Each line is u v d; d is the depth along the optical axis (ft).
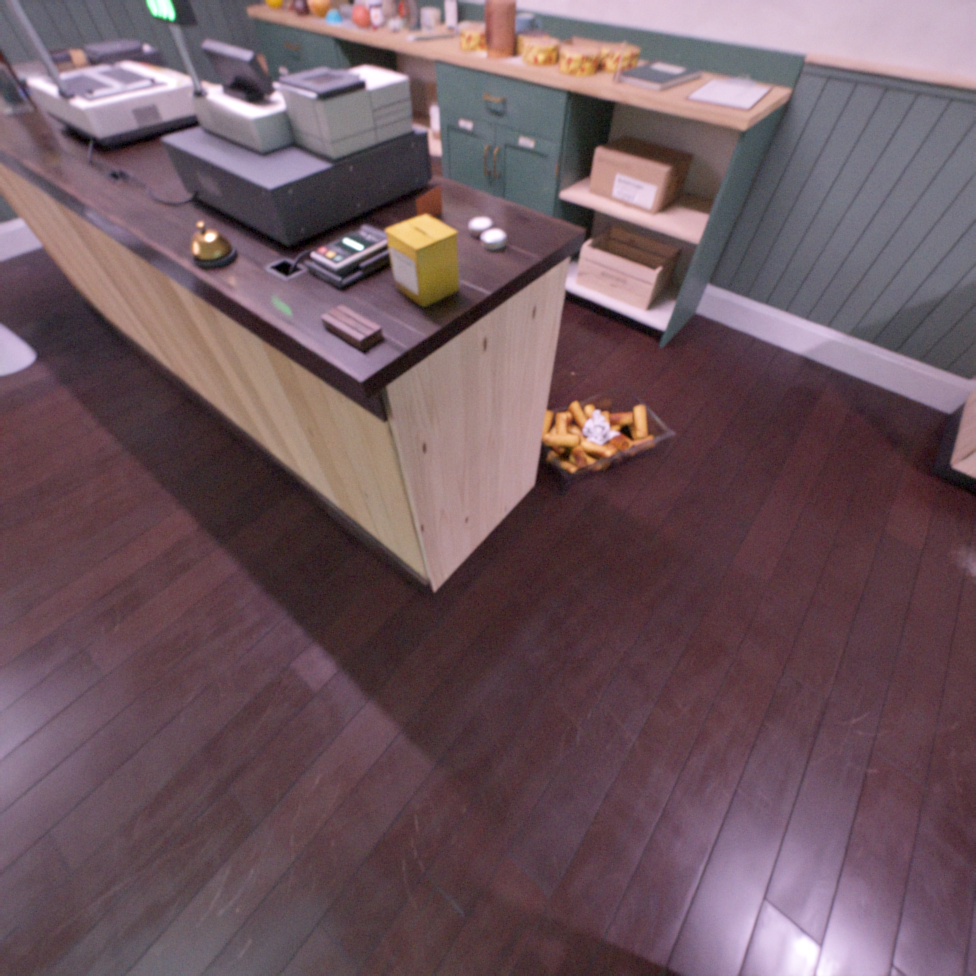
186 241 3.032
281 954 3.141
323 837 3.524
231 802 3.648
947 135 4.886
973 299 5.560
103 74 4.229
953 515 5.395
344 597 4.688
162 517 5.235
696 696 4.165
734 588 4.804
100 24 8.039
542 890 3.357
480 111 6.607
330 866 3.422
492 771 3.797
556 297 3.414
